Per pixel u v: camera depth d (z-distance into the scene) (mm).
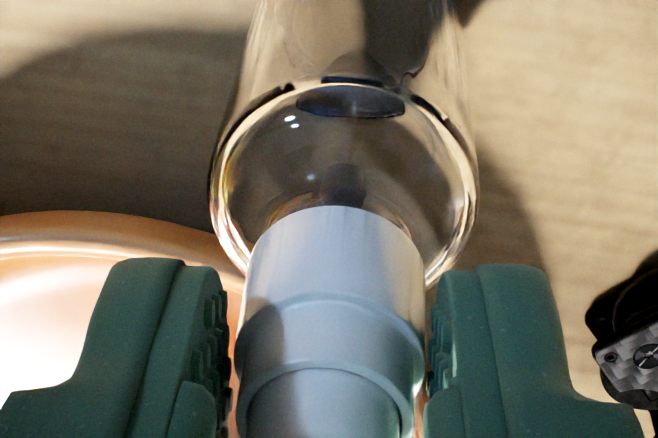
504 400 80
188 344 88
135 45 198
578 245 220
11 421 77
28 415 78
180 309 92
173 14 194
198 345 92
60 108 207
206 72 201
